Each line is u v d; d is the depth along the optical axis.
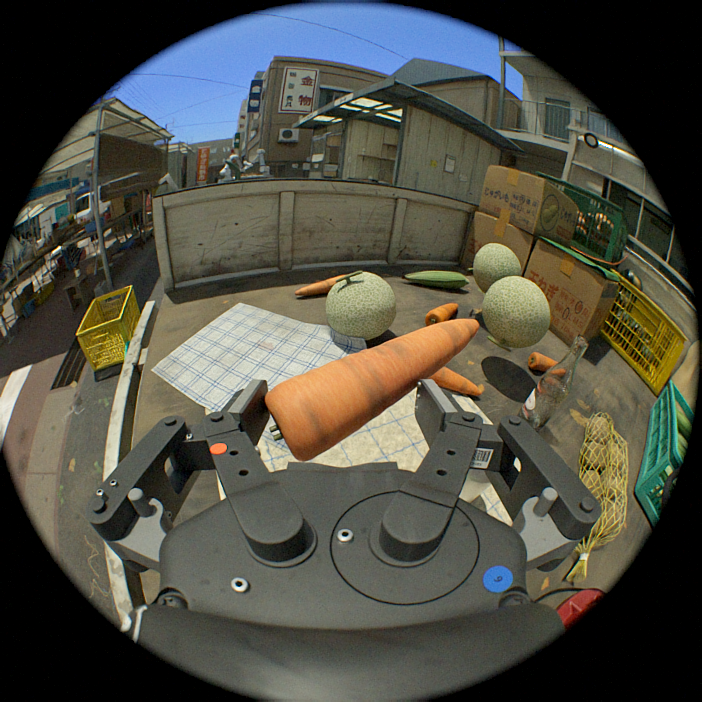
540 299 0.370
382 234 0.854
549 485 0.051
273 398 0.115
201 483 0.280
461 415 0.092
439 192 3.903
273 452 0.330
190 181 6.052
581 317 0.588
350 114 4.003
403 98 2.650
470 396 0.451
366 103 3.267
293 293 0.685
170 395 0.380
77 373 1.136
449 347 0.144
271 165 8.590
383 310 0.469
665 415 0.281
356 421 0.119
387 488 0.061
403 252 0.934
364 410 0.120
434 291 0.795
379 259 0.915
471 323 0.161
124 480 0.050
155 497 0.058
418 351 0.134
